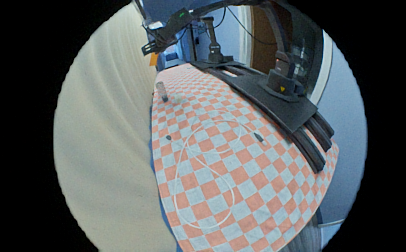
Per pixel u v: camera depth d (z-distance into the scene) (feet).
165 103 1.319
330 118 1.044
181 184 0.654
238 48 3.089
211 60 2.148
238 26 2.096
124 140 0.488
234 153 0.772
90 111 0.189
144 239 0.206
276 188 0.561
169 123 1.042
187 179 0.675
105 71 0.268
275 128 0.889
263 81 1.219
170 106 1.249
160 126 1.030
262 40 2.395
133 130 0.661
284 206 0.463
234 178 0.655
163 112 1.184
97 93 0.230
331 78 0.562
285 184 0.562
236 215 0.498
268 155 0.728
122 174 0.333
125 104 0.563
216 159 0.755
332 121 0.996
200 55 7.431
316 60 3.345
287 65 0.708
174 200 0.573
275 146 0.769
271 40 2.344
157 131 0.988
